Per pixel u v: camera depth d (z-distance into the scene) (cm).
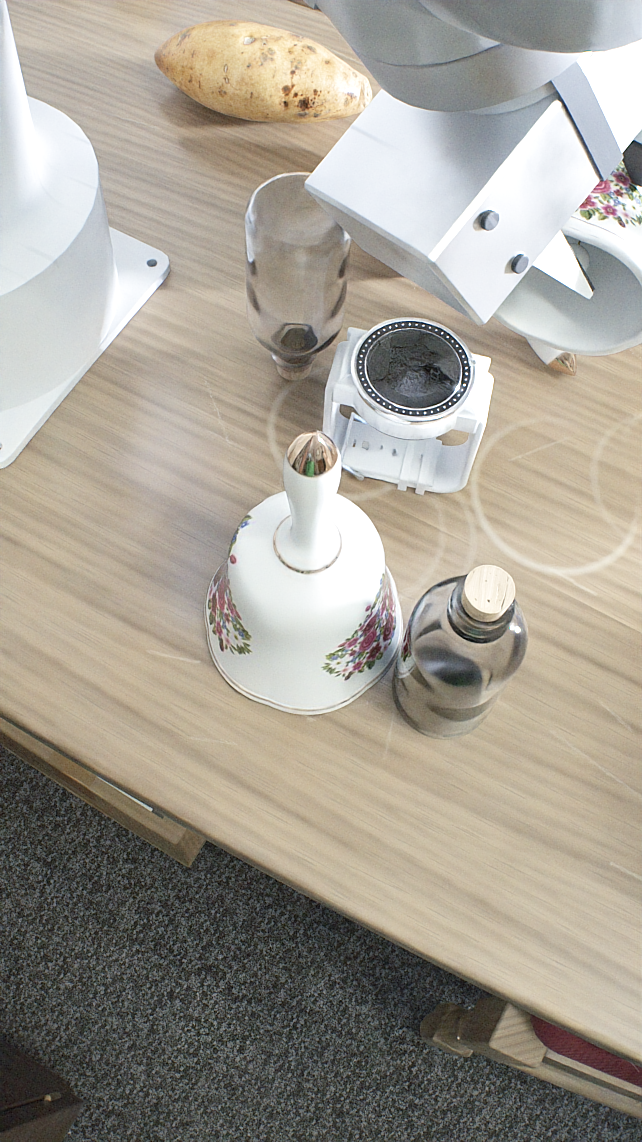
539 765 39.0
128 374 45.1
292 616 34.3
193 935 105.8
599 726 39.8
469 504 43.3
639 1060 35.0
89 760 38.4
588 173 29.3
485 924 36.6
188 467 43.4
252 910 107.2
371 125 29.6
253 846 37.3
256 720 39.2
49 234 38.6
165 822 95.8
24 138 36.2
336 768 38.7
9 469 43.0
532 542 42.8
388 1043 102.3
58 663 39.7
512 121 27.2
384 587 36.7
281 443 44.1
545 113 26.7
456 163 27.7
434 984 105.0
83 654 39.9
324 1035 102.4
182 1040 101.4
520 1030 63.9
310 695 38.2
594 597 41.9
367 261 48.2
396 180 28.6
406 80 25.4
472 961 36.0
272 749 38.8
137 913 106.4
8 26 32.7
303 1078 100.5
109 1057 100.2
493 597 30.7
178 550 41.9
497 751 39.2
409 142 28.7
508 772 38.9
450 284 28.5
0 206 36.7
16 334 39.6
